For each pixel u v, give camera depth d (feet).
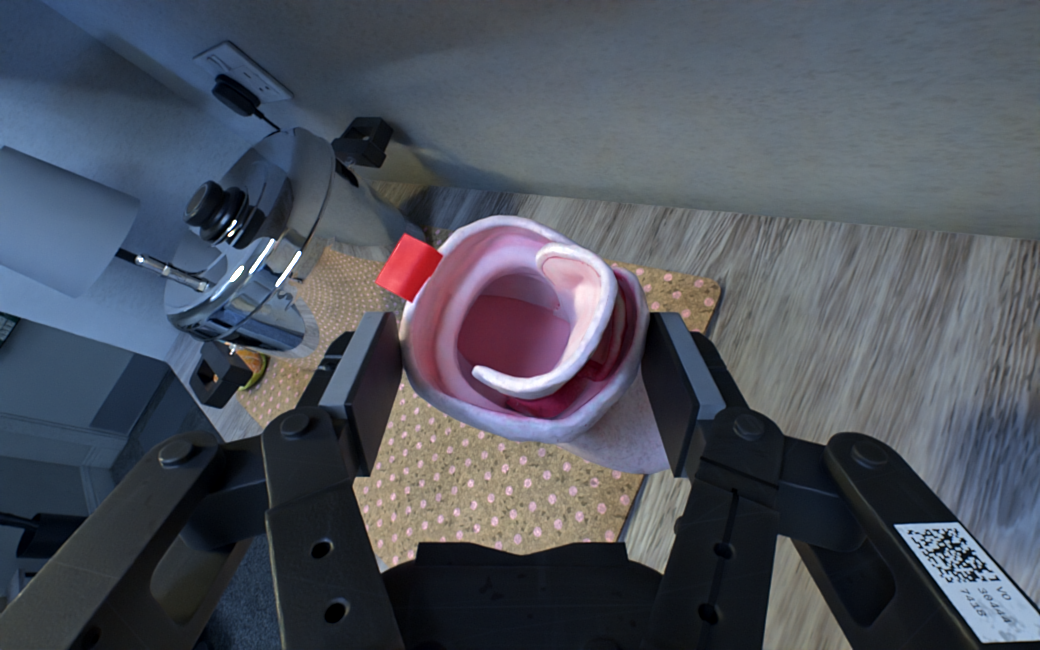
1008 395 0.795
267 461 0.271
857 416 0.897
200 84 2.440
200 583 0.277
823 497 0.273
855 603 0.267
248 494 0.281
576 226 1.501
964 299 0.880
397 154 2.076
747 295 1.108
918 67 0.726
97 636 0.203
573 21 0.950
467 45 1.171
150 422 9.467
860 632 0.255
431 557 0.231
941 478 0.799
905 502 0.248
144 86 2.708
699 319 1.134
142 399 9.837
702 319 1.130
